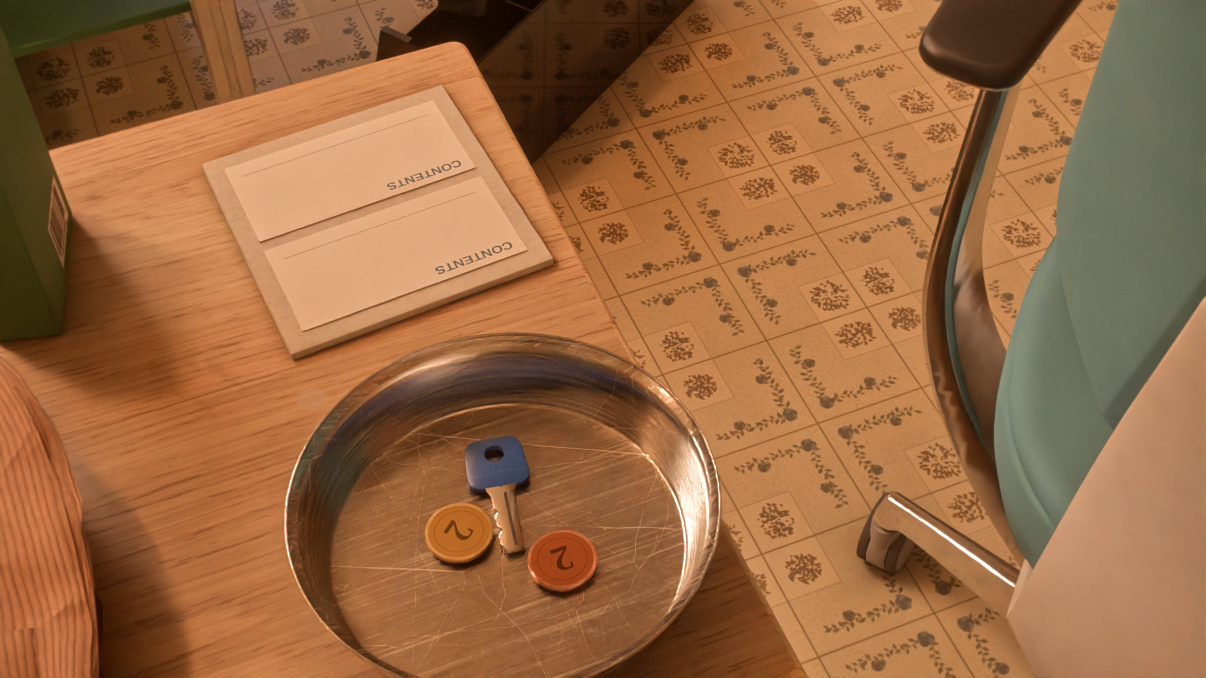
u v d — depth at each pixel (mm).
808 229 1749
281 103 757
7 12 1648
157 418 639
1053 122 1849
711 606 579
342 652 570
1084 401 887
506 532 582
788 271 1710
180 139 742
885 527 1405
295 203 707
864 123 1855
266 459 625
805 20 1975
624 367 599
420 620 564
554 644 557
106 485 618
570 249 693
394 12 2002
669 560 577
